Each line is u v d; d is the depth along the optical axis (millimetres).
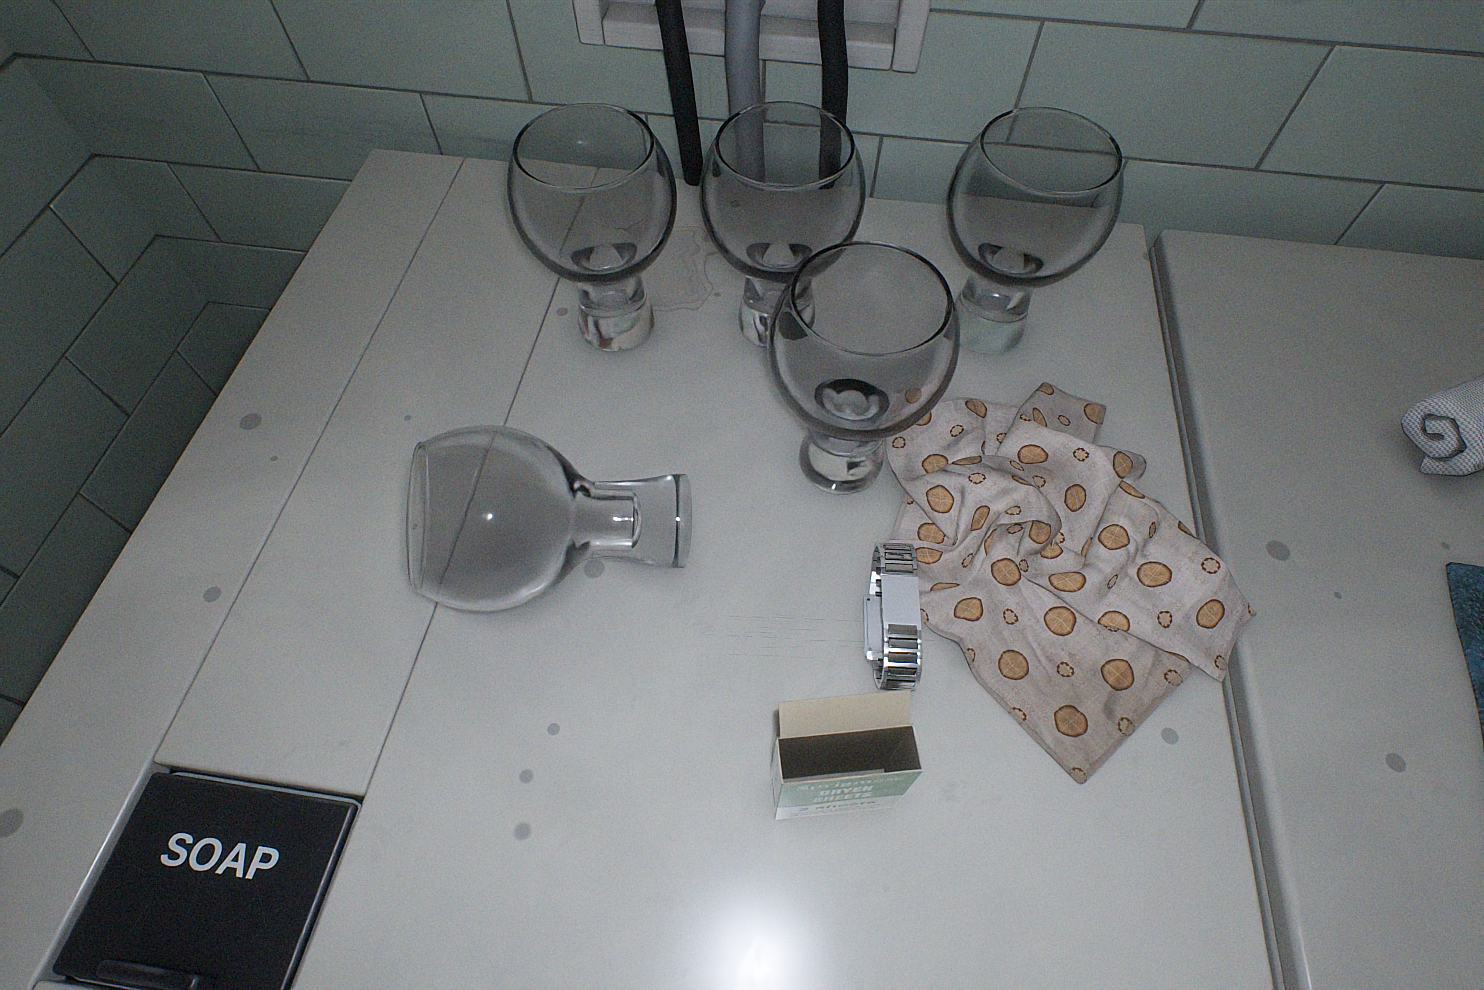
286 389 579
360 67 688
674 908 405
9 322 752
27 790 433
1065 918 404
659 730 452
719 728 453
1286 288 638
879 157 692
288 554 509
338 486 536
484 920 402
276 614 488
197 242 903
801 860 417
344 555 509
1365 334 613
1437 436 533
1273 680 469
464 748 446
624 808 430
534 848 420
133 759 442
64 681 465
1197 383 587
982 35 593
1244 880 414
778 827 426
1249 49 575
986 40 595
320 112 733
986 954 396
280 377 585
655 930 400
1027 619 487
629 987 387
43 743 447
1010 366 594
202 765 441
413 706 459
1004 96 629
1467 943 399
